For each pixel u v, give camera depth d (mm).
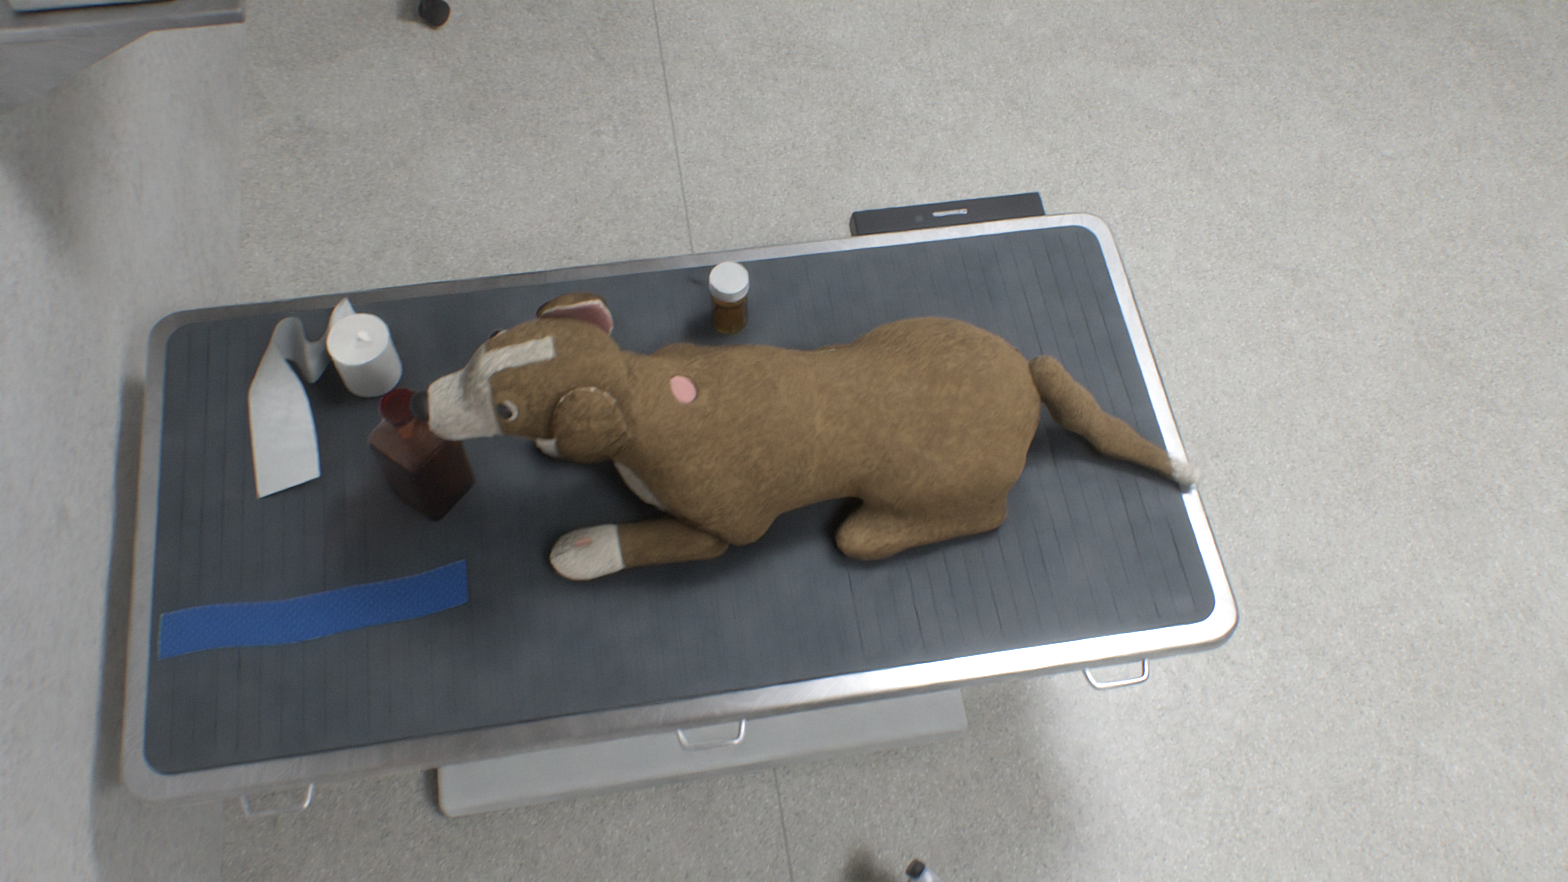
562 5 2584
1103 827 1901
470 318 1657
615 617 1485
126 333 1734
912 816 1897
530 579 1503
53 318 1520
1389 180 2469
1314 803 1930
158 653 1444
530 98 2474
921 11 2616
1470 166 2492
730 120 2469
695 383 1390
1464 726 1992
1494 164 2497
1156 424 1629
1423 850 1905
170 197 1975
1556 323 2336
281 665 1445
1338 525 2137
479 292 1676
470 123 2441
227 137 2312
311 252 2296
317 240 2308
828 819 1890
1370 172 2476
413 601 1484
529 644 1468
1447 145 2514
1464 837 1916
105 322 1670
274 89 2458
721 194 2390
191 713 1417
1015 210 1778
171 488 1536
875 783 1917
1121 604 1519
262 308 1657
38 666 1377
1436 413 2241
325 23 2537
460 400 1292
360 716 1423
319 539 1514
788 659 1472
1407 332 2314
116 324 1704
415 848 1849
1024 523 1560
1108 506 1574
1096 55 2582
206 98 2218
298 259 2288
